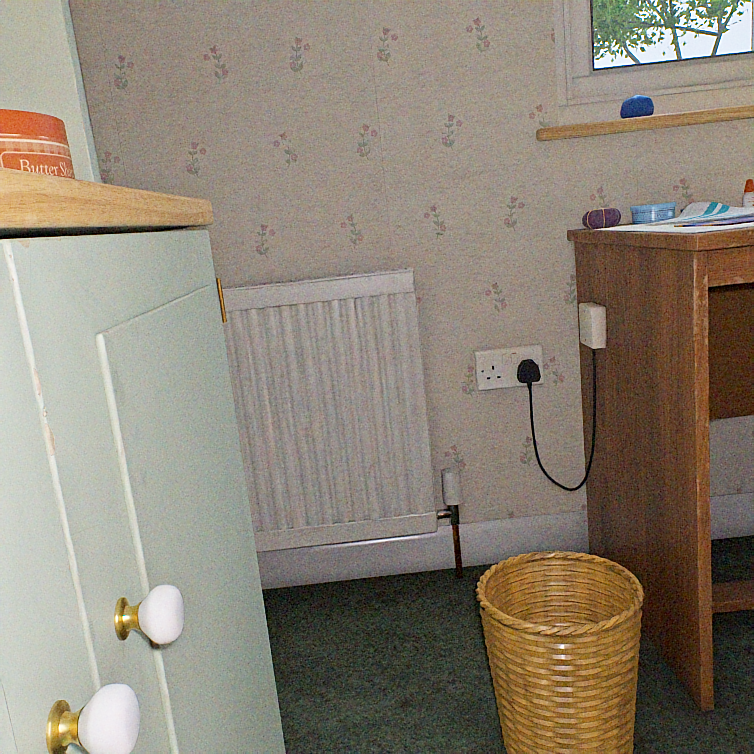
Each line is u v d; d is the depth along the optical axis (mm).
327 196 1561
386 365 1537
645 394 1259
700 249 990
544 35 1510
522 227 1588
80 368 362
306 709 1281
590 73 1688
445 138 1544
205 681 516
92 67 1494
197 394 585
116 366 402
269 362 1533
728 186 1584
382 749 1165
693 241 996
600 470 1558
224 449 667
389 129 1537
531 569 1194
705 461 1090
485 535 1714
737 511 1723
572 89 1682
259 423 1559
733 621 1406
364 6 1487
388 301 1512
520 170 1563
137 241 482
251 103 1518
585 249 1496
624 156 1564
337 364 1534
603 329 1415
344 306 1514
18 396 295
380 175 1555
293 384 1539
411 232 1582
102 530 368
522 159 1558
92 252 397
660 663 1304
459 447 1685
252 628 708
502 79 1524
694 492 1108
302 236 1576
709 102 1677
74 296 365
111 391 392
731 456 1711
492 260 1600
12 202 298
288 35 1493
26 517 291
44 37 671
